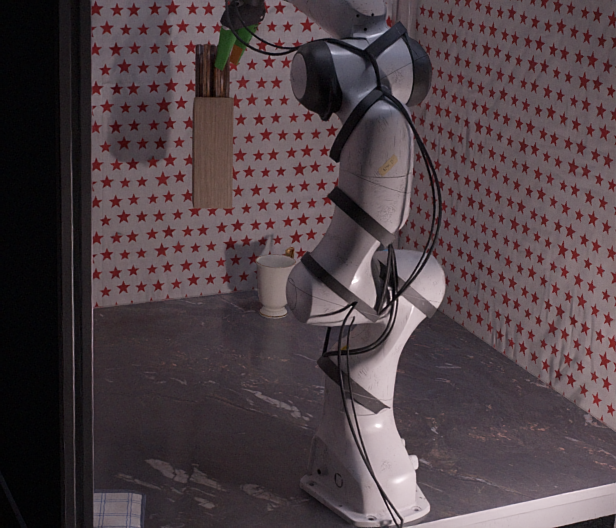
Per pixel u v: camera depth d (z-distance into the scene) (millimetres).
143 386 2352
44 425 1697
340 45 1871
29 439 1795
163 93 2612
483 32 2533
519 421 2294
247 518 1930
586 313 2318
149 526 1894
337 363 1963
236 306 2758
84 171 1523
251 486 2022
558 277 2385
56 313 1572
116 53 2542
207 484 2021
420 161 2809
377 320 1939
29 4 1542
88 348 1602
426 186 2796
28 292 1706
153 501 1963
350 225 1871
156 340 2559
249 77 2683
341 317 1901
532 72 2396
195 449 2130
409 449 2170
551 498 2043
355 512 1945
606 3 2182
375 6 1891
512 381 2459
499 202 2540
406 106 1853
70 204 1529
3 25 1685
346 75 1852
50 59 1475
